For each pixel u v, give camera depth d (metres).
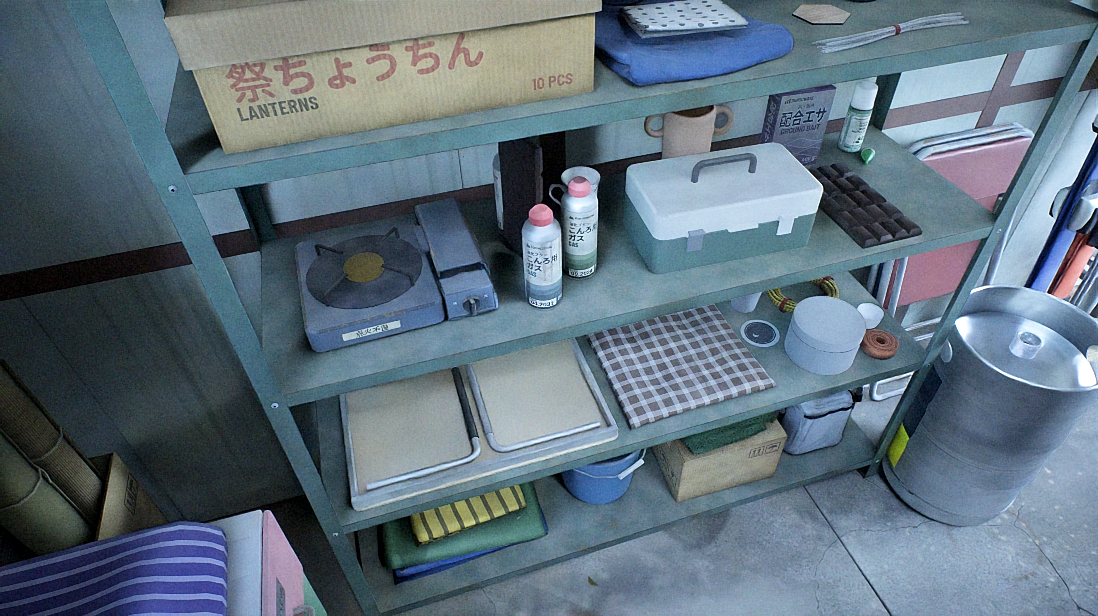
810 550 1.907
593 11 0.896
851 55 1.060
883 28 1.136
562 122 0.954
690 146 1.418
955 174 1.888
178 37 0.759
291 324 1.246
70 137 1.208
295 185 1.398
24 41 1.095
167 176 0.831
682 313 1.822
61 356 1.487
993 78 1.811
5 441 1.244
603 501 1.896
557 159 1.549
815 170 1.563
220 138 0.852
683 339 1.747
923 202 1.496
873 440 2.173
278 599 1.181
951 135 1.860
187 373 1.622
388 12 0.814
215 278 0.942
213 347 1.596
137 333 1.509
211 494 1.921
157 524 1.714
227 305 0.976
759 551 1.907
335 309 1.182
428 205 1.354
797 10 1.191
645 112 0.986
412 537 1.745
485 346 1.199
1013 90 1.861
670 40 1.082
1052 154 2.097
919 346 1.757
